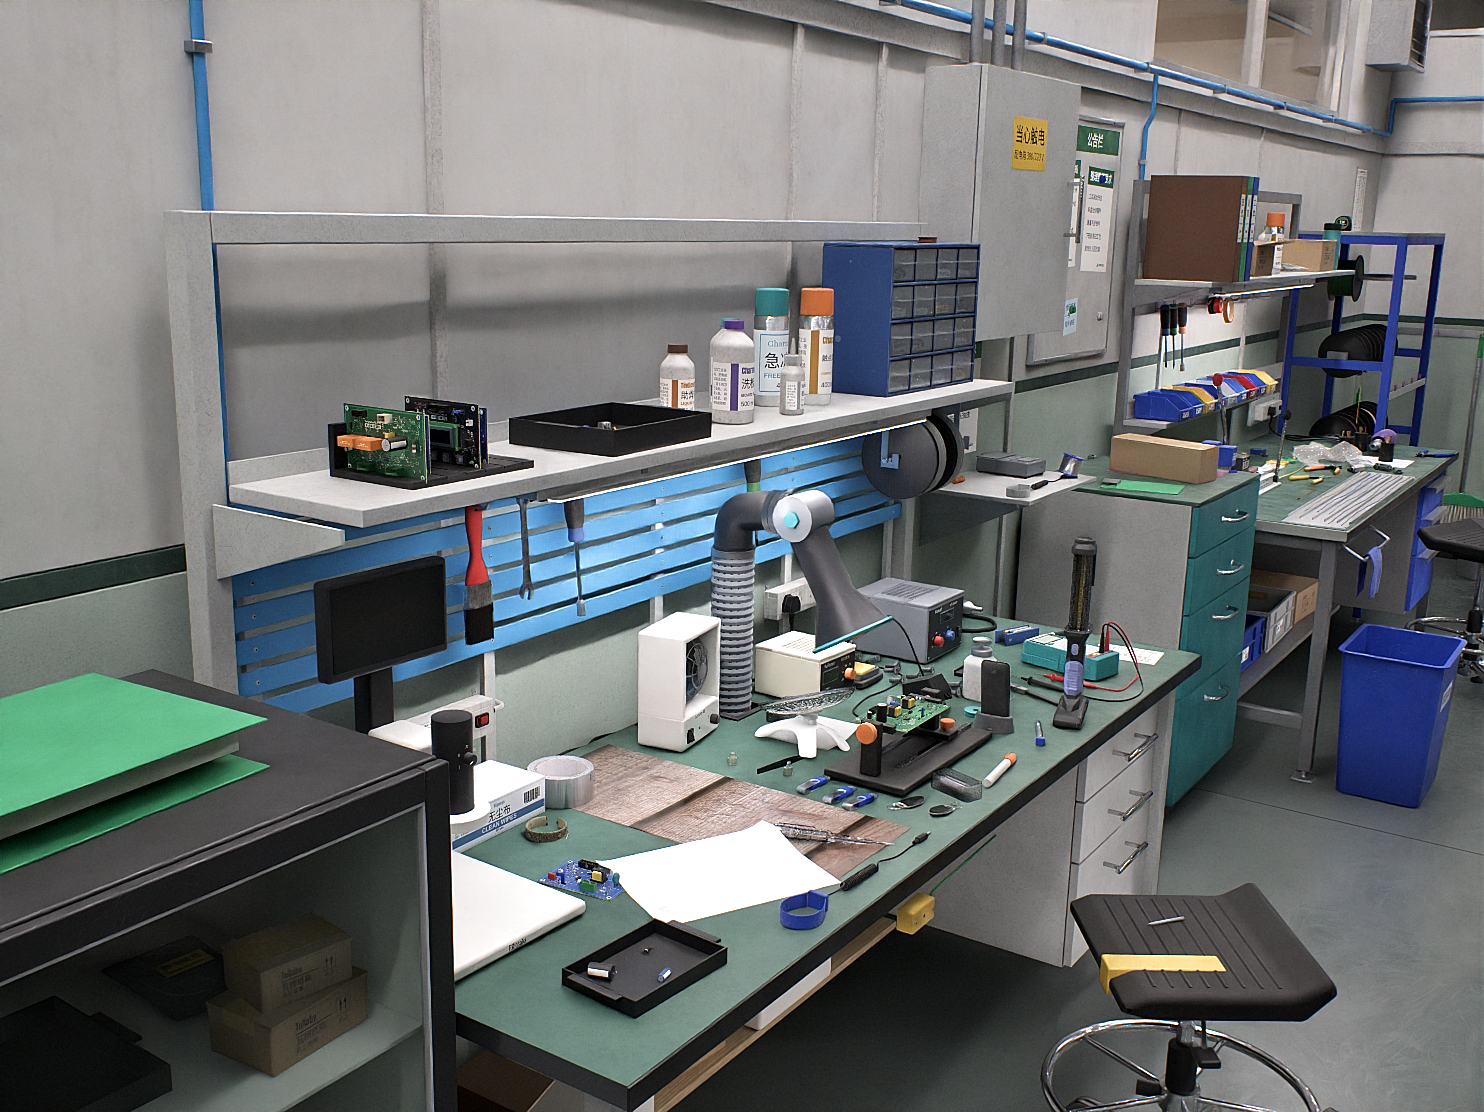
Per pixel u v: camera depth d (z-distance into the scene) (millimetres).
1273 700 5280
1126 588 4033
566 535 2454
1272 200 5697
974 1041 3047
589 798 2307
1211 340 5503
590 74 2420
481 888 1959
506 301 2333
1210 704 4264
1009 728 2655
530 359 2400
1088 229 4283
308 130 1970
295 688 2091
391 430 1888
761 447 2479
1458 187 7299
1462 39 7175
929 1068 2947
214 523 1851
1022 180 3515
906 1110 2807
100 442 1783
